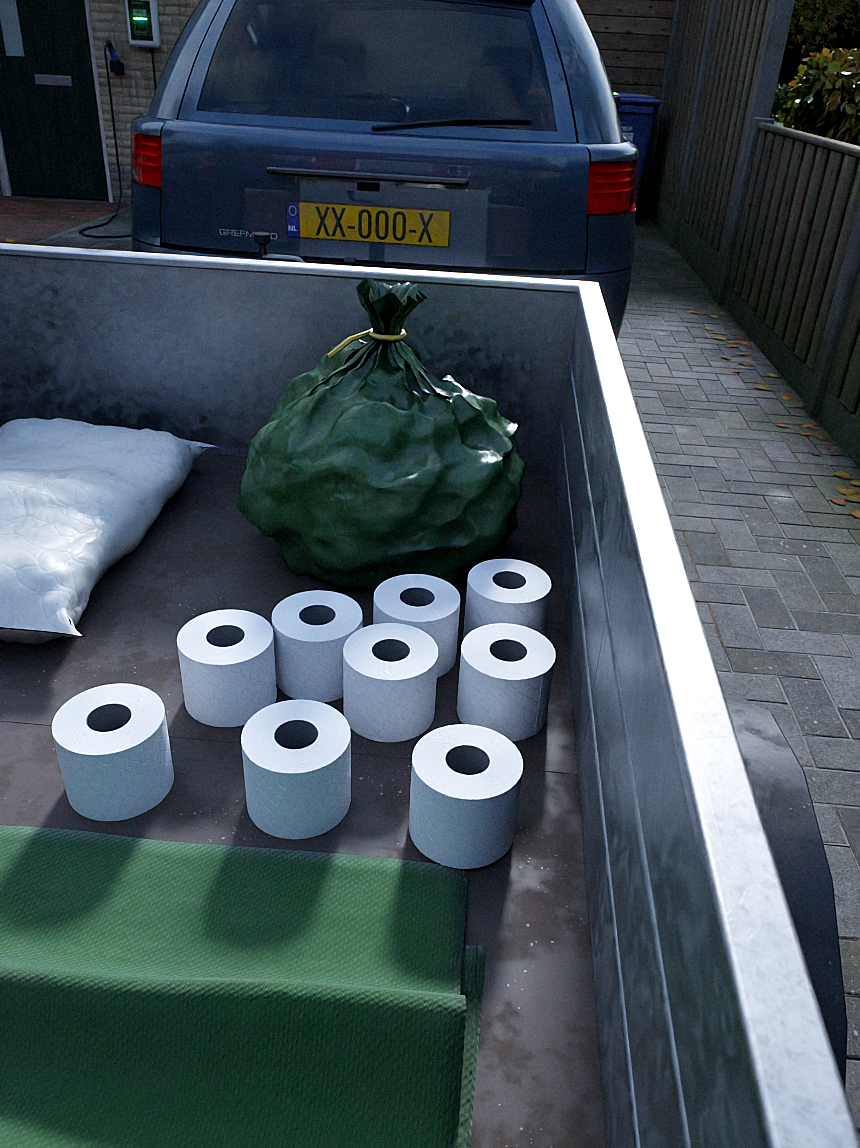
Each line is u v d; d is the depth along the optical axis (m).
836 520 2.852
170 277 1.568
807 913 0.815
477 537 1.294
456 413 1.274
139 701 0.970
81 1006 0.700
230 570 1.382
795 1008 0.405
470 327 1.569
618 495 0.907
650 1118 0.567
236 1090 0.686
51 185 7.621
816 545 2.693
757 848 0.484
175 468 1.498
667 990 0.551
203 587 1.338
